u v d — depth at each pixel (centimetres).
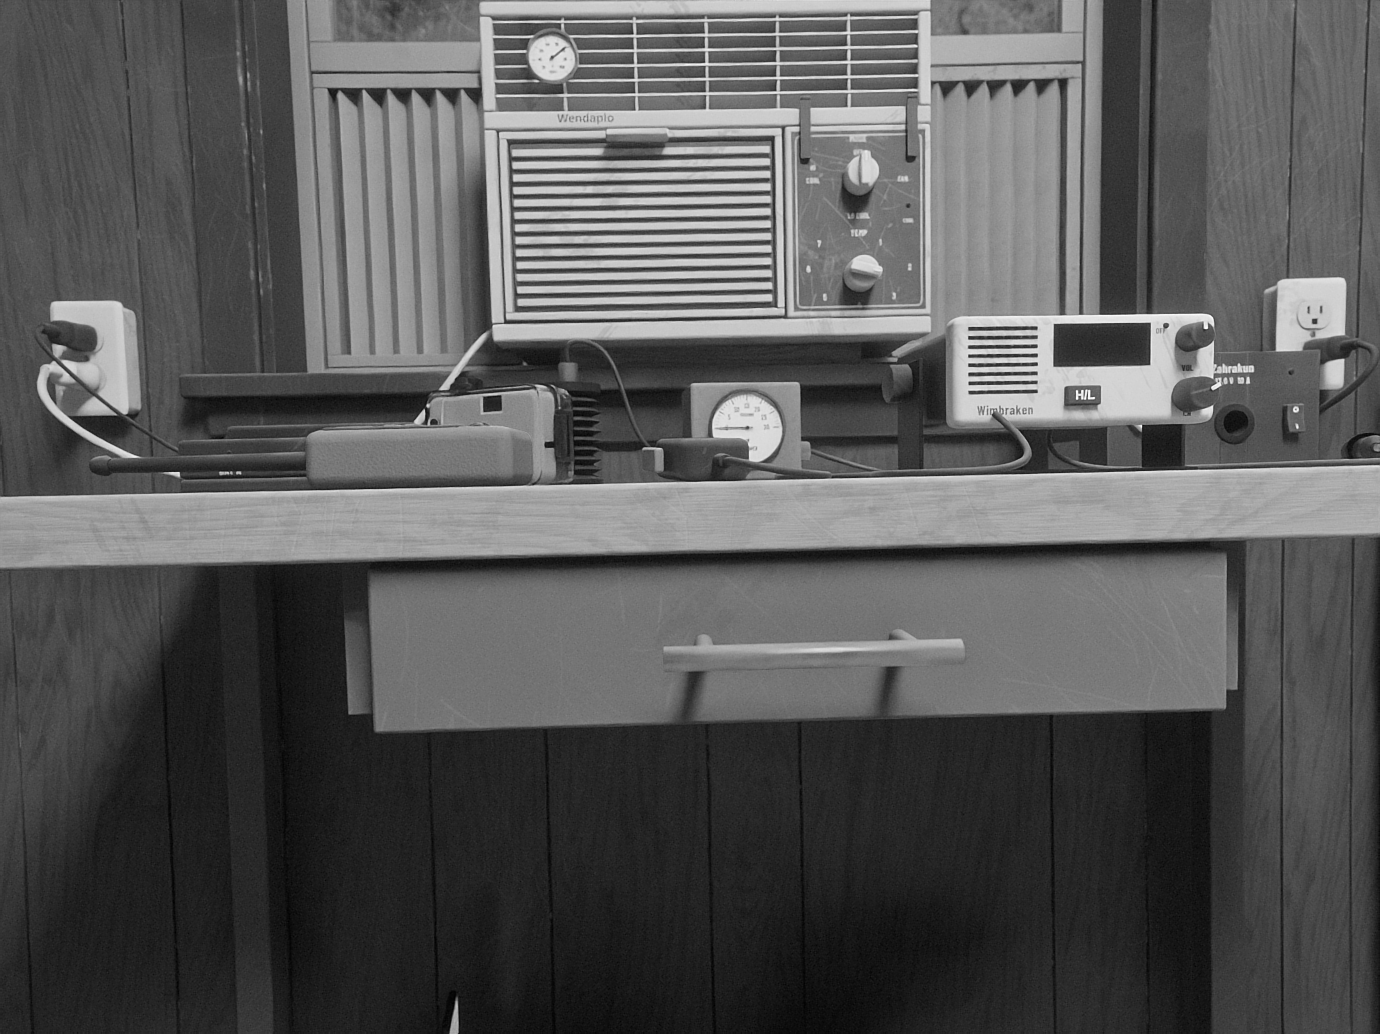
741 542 42.6
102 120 89.5
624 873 94.8
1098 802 95.6
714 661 39.3
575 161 84.3
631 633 43.5
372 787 93.6
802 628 43.7
